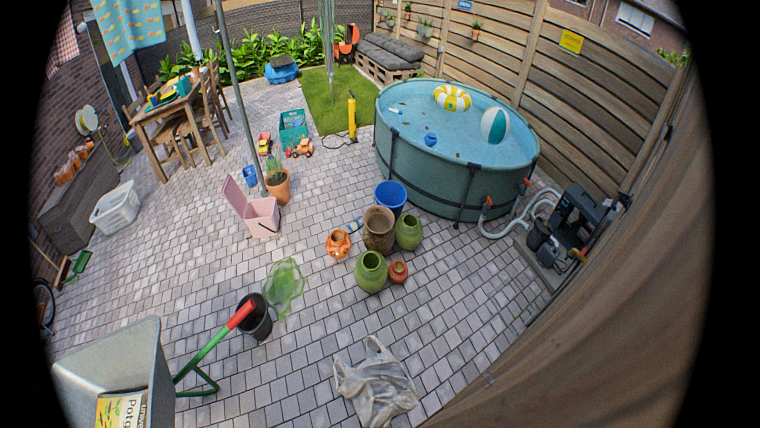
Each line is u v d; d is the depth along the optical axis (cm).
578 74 155.5
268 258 155.9
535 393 14.4
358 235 172.7
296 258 157.1
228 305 130.5
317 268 152.6
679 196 9.1
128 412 50.7
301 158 240.2
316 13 454.6
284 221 179.8
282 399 100.7
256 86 416.8
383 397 99.0
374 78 423.6
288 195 191.2
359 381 98.8
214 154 248.6
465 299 139.4
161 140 194.9
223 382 101.2
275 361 112.5
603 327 11.4
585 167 170.5
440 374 110.9
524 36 198.1
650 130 102.5
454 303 137.8
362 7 489.0
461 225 181.9
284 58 418.6
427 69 378.4
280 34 446.3
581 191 150.5
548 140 205.0
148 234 162.5
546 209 198.2
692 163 8.4
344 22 492.7
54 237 109.7
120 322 107.8
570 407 7.8
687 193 7.6
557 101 184.2
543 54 185.5
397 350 119.6
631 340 6.5
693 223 5.3
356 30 437.8
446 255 162.2
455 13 281.4
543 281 144.8
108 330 101.2
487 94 257.0
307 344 120.0
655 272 7.9
